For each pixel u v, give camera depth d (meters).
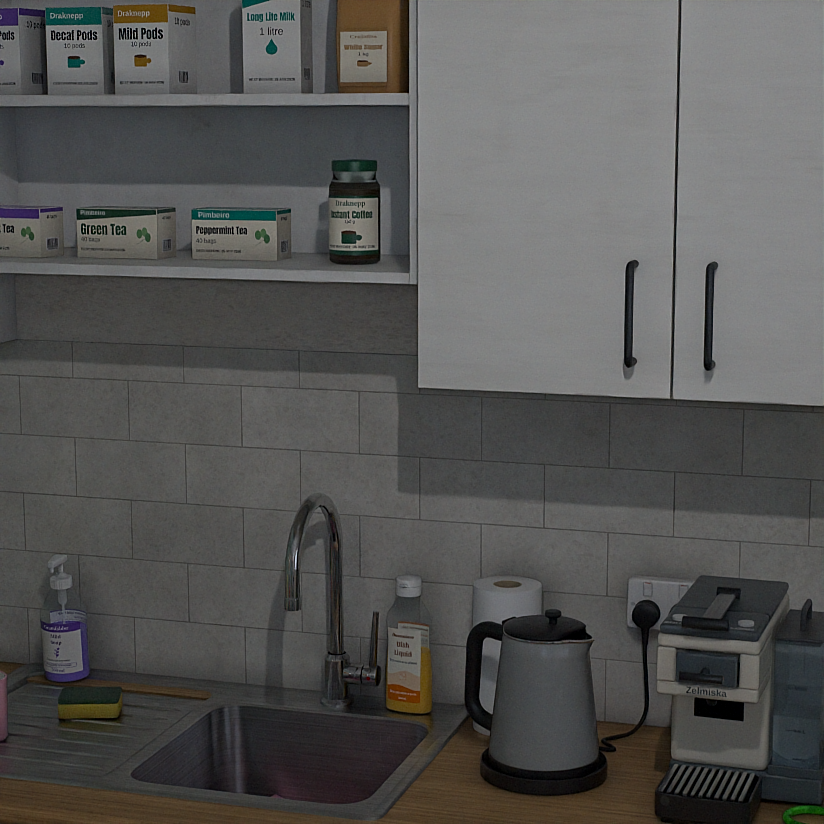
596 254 2.399
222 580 2.998
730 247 2.345
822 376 2.335
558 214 2.406
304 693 2.967
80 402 3.026
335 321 2.876
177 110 2.892
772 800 2.509
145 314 2.974
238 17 2.837
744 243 2.339
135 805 2.495
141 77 2.668
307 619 2.962
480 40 2.402
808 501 2.687
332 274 2.536
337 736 2.873
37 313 3.034
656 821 2.435
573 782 2.528
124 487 3.026
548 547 2.819
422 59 2.429
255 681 3.008
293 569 2.691
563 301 2.422
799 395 2.347
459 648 2.890
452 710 2.881
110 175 2.945
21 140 2.983
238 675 3.016
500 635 2.613
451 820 2.440
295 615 2.967
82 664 3.037
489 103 2.411
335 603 2.884
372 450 2.882
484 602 2.744
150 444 2.999
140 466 3.011
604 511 2.783
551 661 2.522
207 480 2.978
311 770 2.892
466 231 2.448
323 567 2.939
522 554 2.834
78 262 2.681
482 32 2.399
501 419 2.810
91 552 3.064
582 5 2.354
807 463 2.679
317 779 2.890
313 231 2.854
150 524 3.022
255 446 2.942
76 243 2.982
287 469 2.932
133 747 2.735
